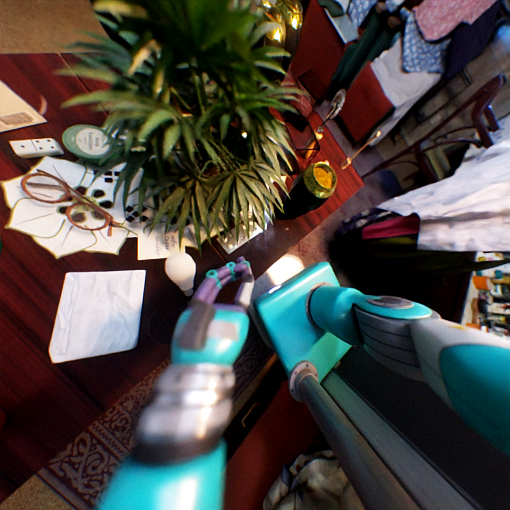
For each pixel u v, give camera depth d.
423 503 0.150
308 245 1.048
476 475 0.151
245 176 0.174
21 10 0.683
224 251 0.252
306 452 0.390
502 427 0.084
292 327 0.310
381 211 0.768
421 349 0.144
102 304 0.173
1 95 0.161
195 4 0.076
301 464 0.372
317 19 0.991
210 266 0.239
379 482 0.140
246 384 0.740
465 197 0.435
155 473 0.053
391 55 1.072
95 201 0.199
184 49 0.095
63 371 0.162
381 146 1.728
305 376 0.280
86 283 0.172
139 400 0.588
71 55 0.221
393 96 1.087
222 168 0.207
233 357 0.100
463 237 0.441
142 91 0.111
